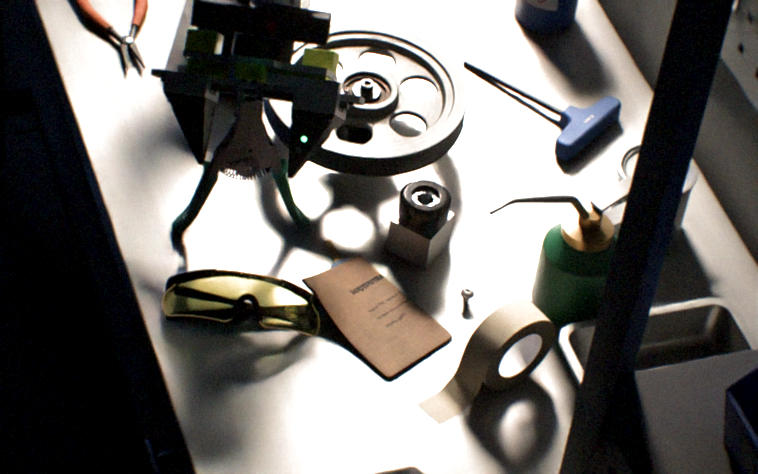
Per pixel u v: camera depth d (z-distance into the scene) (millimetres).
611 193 2019
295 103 2028
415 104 2173
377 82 2185
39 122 3175
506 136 2250
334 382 1993
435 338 2039
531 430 1976
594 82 2323
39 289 3191
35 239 3261
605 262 2024
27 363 3090
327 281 2061
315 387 1987
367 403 1980
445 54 2217
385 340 2031
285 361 2005
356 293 2065
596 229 2016
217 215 2129
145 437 2774
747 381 1427
